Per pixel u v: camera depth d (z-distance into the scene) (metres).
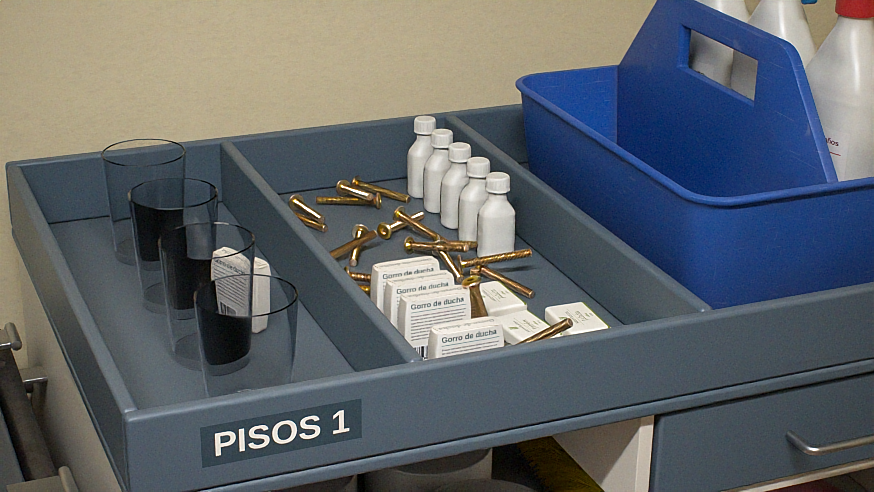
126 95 1.485
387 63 1.578
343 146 1.530
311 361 1.199
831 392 1.219
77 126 1.477
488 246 1.370
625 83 1.523
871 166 1.290
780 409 1.204
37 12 1.423
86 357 1.104
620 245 1.257
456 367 1.066
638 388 1.135
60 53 1.445
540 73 1.508
